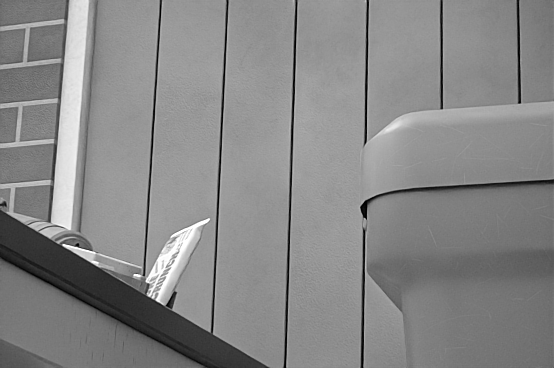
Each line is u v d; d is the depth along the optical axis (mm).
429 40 2520
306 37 2597
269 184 2533
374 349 2385
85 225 2622
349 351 2397
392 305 2398
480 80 2469
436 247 936
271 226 2508
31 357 900
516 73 2452
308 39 2594
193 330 1091
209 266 2521
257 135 2568
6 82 2733
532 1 2482
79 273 936
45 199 2631
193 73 2646
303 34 2600
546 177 927
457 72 2486
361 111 2520
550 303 922
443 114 974
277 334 2445
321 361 2407
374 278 985
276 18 2627
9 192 2659
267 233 2506
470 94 2467
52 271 904
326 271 2452
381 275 969
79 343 950
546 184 930
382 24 2558
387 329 2388
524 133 940
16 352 888
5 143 2693
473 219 936
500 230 929
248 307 2476
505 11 2492
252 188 2541
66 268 921
